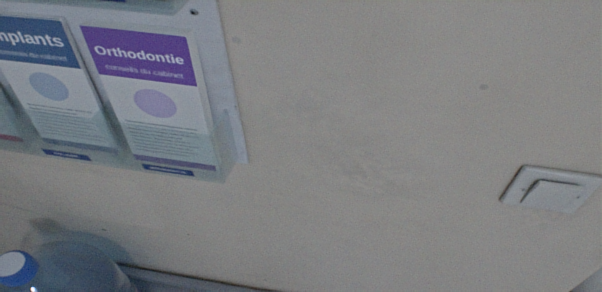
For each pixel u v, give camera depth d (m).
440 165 0.515
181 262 0.953
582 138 0.438
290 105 0.480
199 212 0.739
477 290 0.779
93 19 0.424
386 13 0.366
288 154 0.555
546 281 0.702
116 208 0.788
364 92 0.443
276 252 0.814
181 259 0.938
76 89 0.492
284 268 0.870
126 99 0.479
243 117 0.512
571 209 0.522
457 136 0.470
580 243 0.593
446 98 0.429
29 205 0.857
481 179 0.522
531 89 0.401
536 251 0.632
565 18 0.339
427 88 0.423
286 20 0.391
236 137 0.537
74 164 0.684
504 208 0.561
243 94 0.480
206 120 0.483
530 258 0.652
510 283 0.732
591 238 0.579
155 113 0.487
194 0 0.385
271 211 0.689
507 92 0.409
